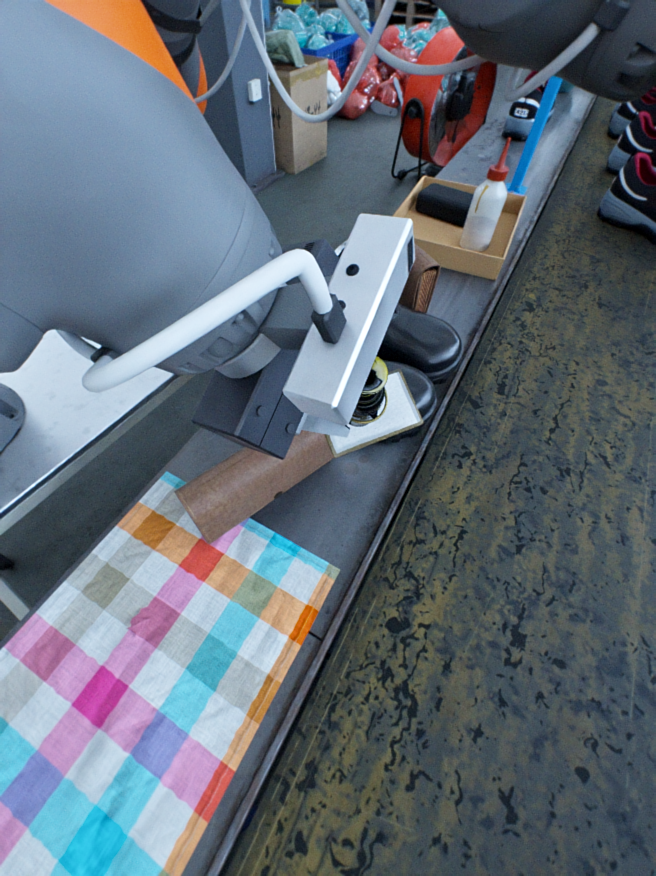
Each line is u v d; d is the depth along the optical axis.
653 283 0.760
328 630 0.384
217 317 0.110
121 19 0.110
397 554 0.441
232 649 0.382
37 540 1.211
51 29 0.093
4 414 0.703
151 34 0.122
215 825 0.311
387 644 0.387
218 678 0.368
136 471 1.359
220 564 0.431
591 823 0.314
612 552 0.444
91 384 0.121
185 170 0.131
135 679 0.367
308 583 0.420
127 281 0.136
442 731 0.347
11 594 0.926
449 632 0.394
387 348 0.563
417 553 0.442
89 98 0.103
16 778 0.325
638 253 0.824
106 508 1.277
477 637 0.392
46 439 0.689
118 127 0.110
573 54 0.240
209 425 0.224
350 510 0.472
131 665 0.374
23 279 0.115
